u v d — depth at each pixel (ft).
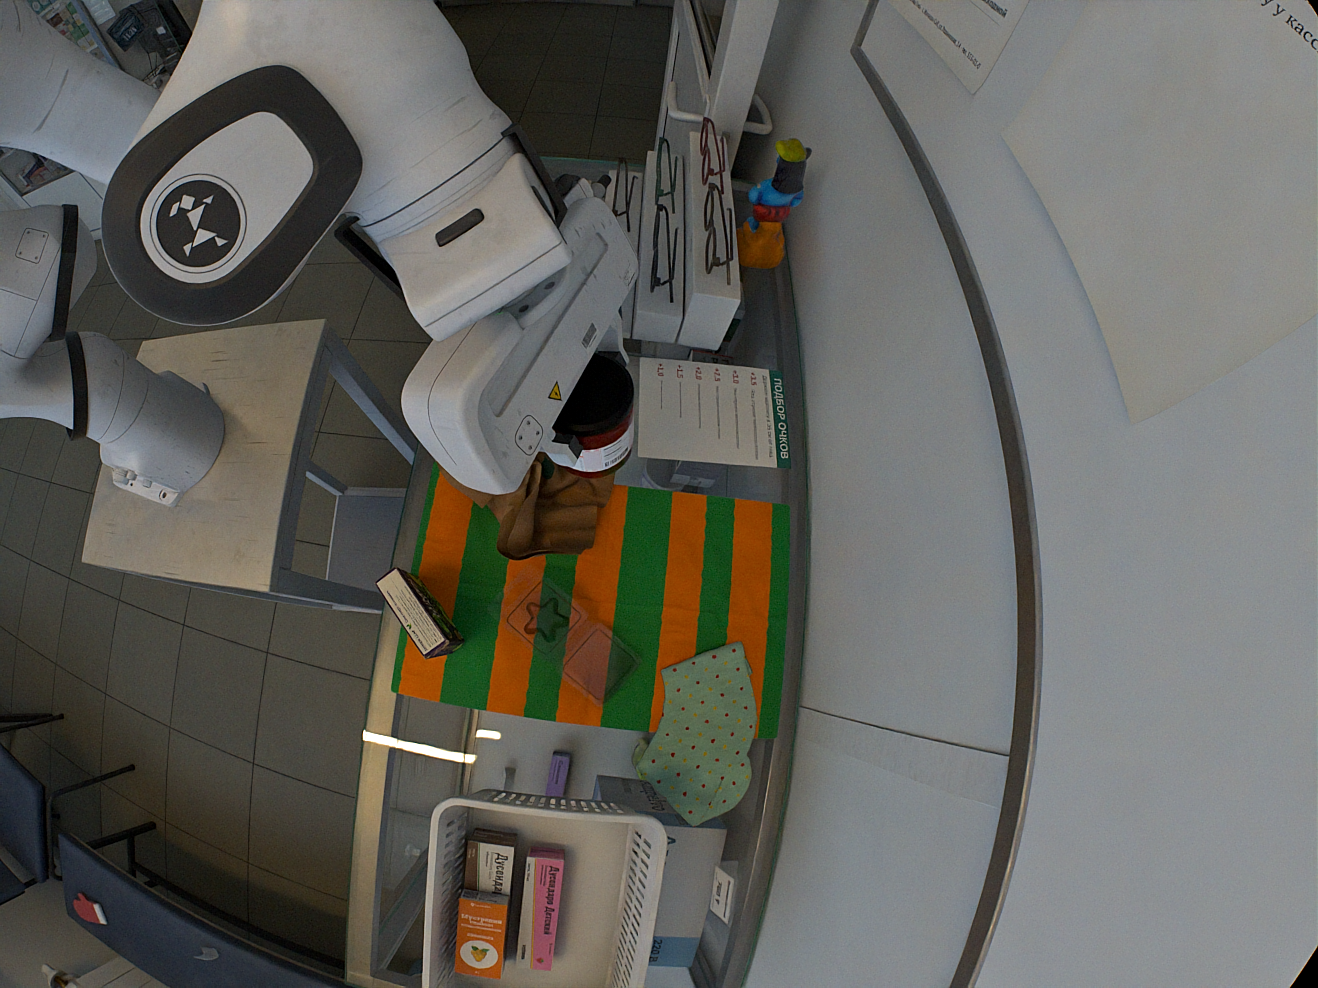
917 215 1.048
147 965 2.205
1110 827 0.302
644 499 1.720
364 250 0.710
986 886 0.469
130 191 0.369
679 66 3.496
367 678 4.577
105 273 6.645
